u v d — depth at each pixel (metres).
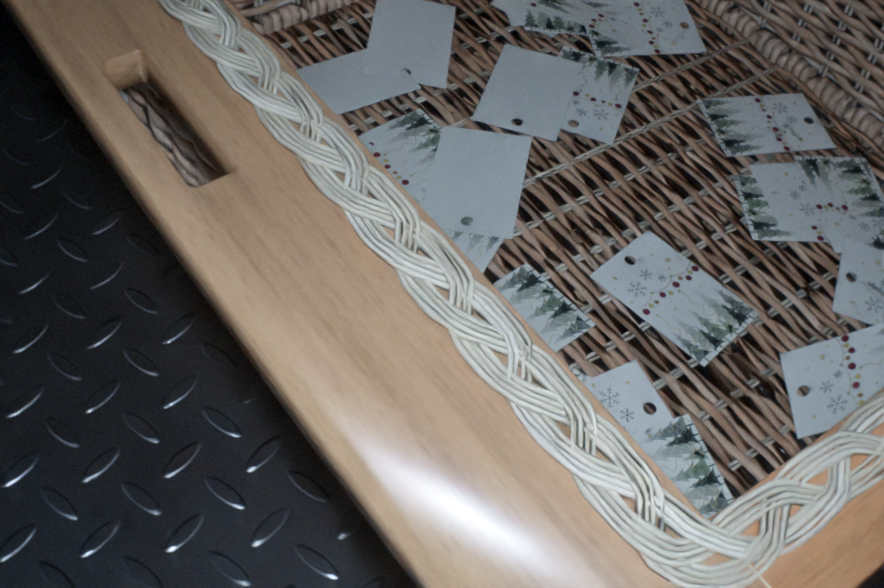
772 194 0.626
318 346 0.327
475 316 0.339
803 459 0.315
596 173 0.626
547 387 0.320
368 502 0.301
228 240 0.350
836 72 0.677
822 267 0.626
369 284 0.343
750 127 0.661
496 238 0.577
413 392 0.320
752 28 0.720
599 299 0.570
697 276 0.582
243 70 0.397
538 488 0.303
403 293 0.342
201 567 0.482
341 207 0.358
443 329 0.335
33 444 0.513
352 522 0.503
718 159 0.643
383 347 0.329
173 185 0.363
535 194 0.612
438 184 0.600
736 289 0.584
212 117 0.385
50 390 0.533
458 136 0.623
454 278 0.341
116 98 0.388
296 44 0.676
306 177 0.370
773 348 0.560
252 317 0.332
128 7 0.421
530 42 0.698
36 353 0.546
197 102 0.389
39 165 0.627
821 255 0.604
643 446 0.505
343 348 0.328
